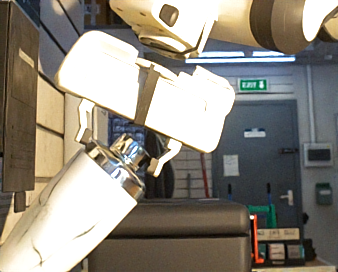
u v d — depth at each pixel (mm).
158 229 970
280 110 6442
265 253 2707
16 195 500
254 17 707
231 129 6400
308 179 6256
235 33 742
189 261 954
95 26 5842
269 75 6546
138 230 970
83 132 653
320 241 6096
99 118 1448
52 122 1261
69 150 1385
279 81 6518
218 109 685
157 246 961
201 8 679
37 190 1096
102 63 666
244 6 718
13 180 491
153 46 704
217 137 679
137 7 631
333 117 6412
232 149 6348
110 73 664
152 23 649
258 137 6375
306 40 707
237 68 6559
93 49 663
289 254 2657
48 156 1209
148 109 662
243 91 6451
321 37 1096
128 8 639
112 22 6726
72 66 653
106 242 963
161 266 953
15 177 498
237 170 6292
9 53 490
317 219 6152
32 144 566
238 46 5718
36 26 1091
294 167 6291
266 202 6207
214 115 683
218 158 6327
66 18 1467
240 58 6104
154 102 669
